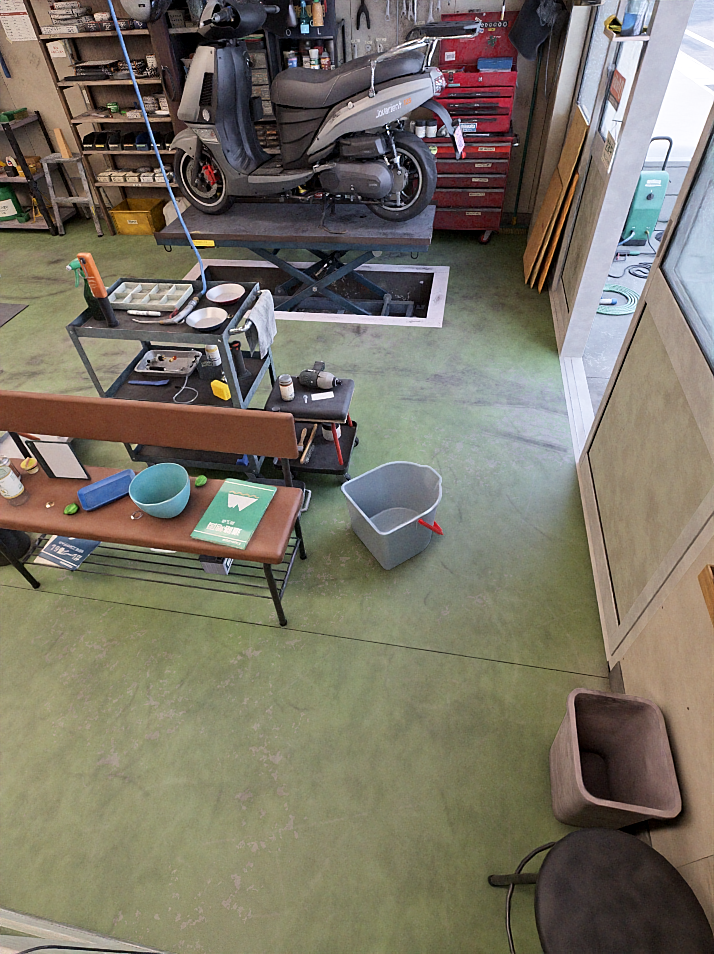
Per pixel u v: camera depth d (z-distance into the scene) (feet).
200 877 4.463
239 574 6.056
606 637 5.784
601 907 3.098
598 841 3.326
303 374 7.029
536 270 11.298
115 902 4.373
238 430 5.161
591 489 6.918
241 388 6.914
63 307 12.078
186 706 5.489
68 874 4.524
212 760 5.107
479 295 11.465
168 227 11.130
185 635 6.066
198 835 4.677
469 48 11.562
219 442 5.326
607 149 7.394
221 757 5.122
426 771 4.944
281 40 11.888
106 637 6.099
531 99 12.089
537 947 4.047
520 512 7.102
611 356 9.577
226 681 5.656
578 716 4.525
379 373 9.573
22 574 6.405
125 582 6.627
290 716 5.363
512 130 11.716
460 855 4.478
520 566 6.495
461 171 12.096
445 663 5.673
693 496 4.232
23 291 12.789
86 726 5.397
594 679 5.470
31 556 6.998
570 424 8.310
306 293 11.304
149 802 4.880
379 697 5.453
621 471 5.953
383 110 8.704
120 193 15.508
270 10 9.337
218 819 4.756
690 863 3.612
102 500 5.615
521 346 9.961
